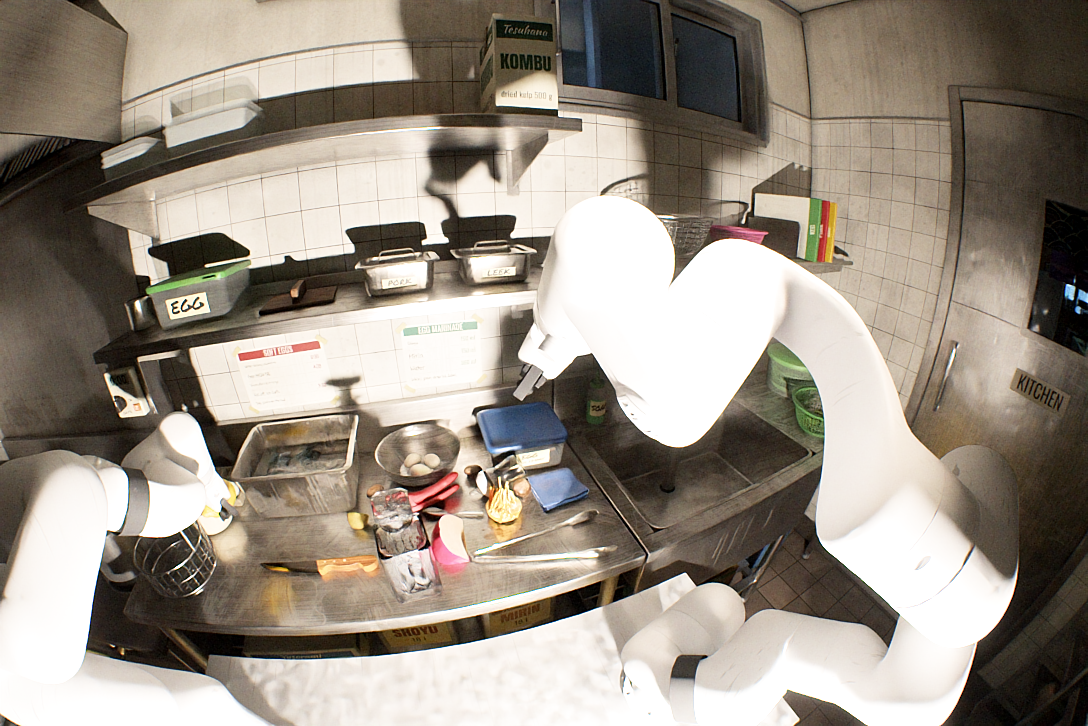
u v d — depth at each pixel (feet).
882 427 0.446
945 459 0.501
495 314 3.492
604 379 3.973
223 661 1.463
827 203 2.922
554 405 3.904
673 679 0.856
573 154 3.171
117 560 1.813
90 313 2.225
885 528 0.381
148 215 2.170
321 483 2.516
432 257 2.517
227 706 0.756
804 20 3.067
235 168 1.998
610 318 0.648
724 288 0.642
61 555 0.351
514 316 3.534
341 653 2.504
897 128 2.560
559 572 2.214
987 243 1.825
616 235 0.650
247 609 1.721
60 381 2.222
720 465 4.260
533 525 2.628
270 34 2.070
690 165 3.516
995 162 1.468
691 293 0.668
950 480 0.351
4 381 1.819
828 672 0.600
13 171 1.250
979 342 2.072
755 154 3.691
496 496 2.591
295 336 3.025
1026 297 1.430
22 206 1.511
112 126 1.705
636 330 0.628
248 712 0.895
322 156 2.320
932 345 2.690
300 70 2.279
